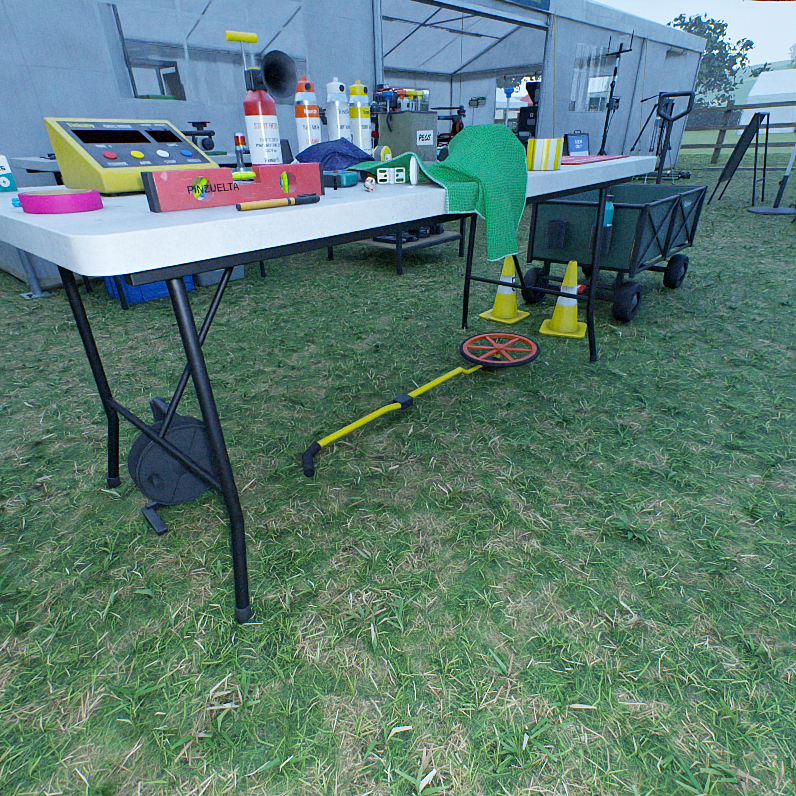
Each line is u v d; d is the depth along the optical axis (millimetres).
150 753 776
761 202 5880
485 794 717
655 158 1686
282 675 859
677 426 1554
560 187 1273
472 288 2991
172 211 725
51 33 2788
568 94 6823
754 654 899
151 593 1034
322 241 844
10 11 2652
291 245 801
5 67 2692
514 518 1215
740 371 1917
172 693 855
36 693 865
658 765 746
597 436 1533
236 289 3114
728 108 11081
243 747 778
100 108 3035
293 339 2325
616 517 1212
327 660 898
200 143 3147
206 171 742
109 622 983
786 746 771
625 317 2378
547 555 1107
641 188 2914
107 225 614
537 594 1015
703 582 1038
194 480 1234
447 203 954
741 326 2308
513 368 1987
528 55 12017
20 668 906
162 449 1149
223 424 1644
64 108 2913
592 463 1409
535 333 2327
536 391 1807
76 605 1021
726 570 1048
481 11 5124
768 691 842
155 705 839
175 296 739
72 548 1162
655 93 8910
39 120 2850
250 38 1166
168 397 1797
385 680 864
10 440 1587
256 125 1173
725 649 907
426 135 1612
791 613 973
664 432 1546
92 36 2915
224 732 785
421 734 787
